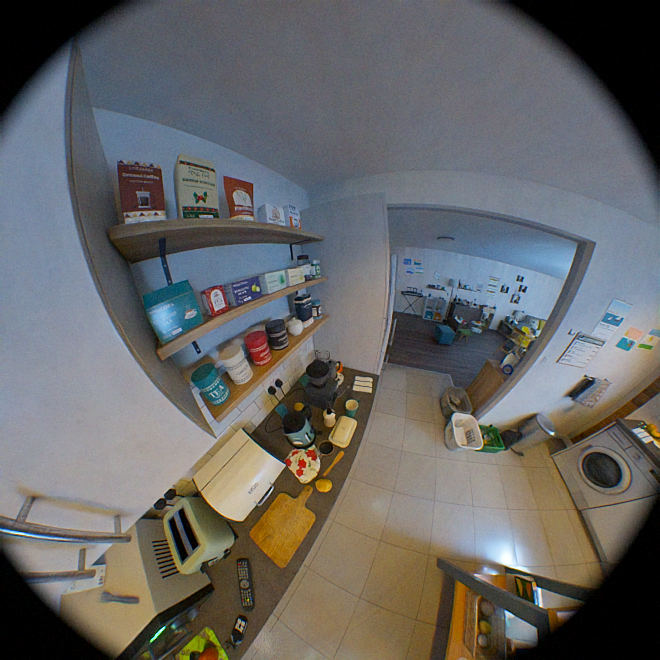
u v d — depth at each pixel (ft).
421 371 6.183
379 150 0.879
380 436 3.839
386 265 2.014
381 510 1.616
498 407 1.692
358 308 2.709
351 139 0.759
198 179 0.443
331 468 1.477
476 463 1.475
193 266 1.024
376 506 1.756
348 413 2.262
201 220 0.596
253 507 0.866
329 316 3.076
